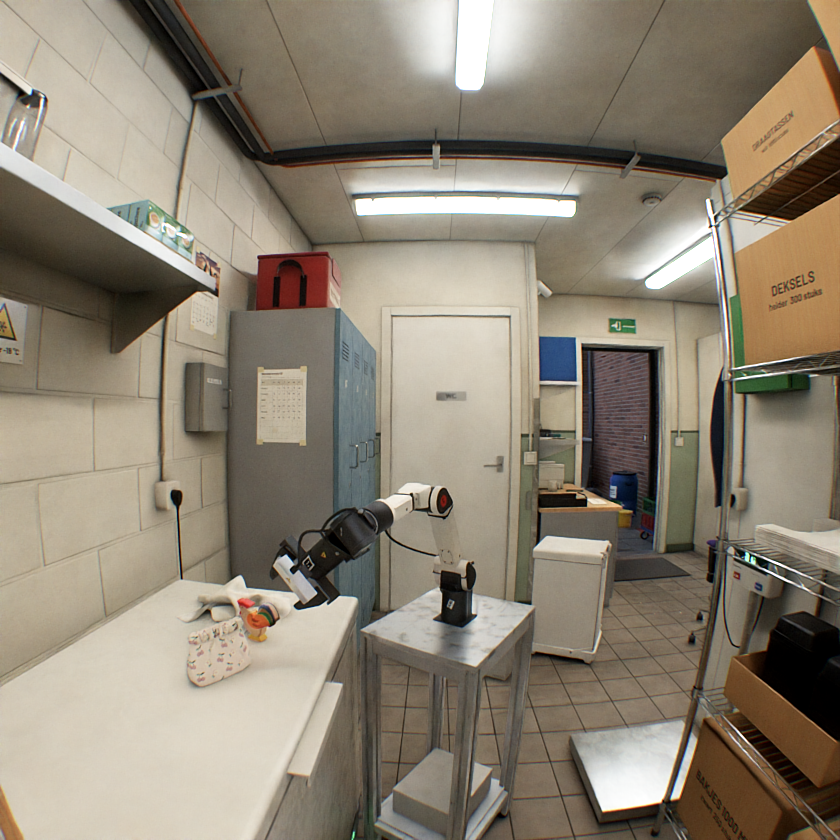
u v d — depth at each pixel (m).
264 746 0.559
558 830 1.082
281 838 0.482
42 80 0.693
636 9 0.952
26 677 0.609
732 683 0.891
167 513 1.382
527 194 2.285
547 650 2.298
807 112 0.599
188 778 0.467
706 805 0.798
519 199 2.290
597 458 8.026
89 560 0.990
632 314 4.168
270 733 0.592
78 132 0.852
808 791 0.562
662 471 4.136
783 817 0.539
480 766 1.183
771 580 1.128
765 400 1.328
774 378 1.170
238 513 1.843
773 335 0.820
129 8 0.898
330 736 0.821
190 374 1.507
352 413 2.121
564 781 1.319
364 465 2.509
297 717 0.641
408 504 0.903
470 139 1.812
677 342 4.102
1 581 0.703
